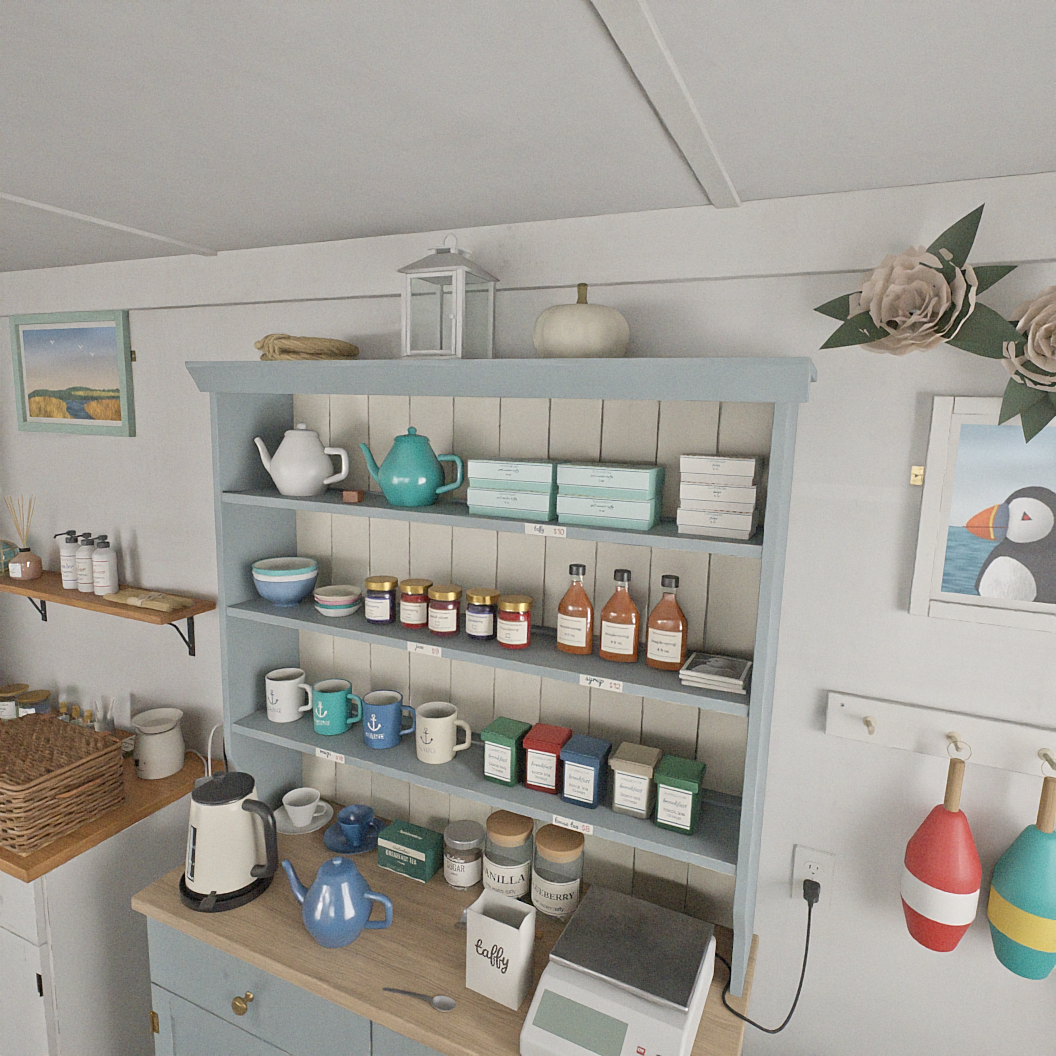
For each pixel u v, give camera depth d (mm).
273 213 1320
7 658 2307
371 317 1536
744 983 1215
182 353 1790
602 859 1441
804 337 1179
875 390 1145
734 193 1106
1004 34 650
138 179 1142
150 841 1702
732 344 1228
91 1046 1606
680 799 1167
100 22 673
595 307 1134
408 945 1279
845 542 1194
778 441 987
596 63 725
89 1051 1603
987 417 1077
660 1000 1049
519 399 1384
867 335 1062
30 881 1446
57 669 2198
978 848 1170
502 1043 1086
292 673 1611
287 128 916
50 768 1531
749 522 1062
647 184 1096
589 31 665
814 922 1301
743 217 1166
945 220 1050
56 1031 1535
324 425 1595
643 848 1162
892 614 1178
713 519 1086
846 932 1279
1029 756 1106
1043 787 1069
